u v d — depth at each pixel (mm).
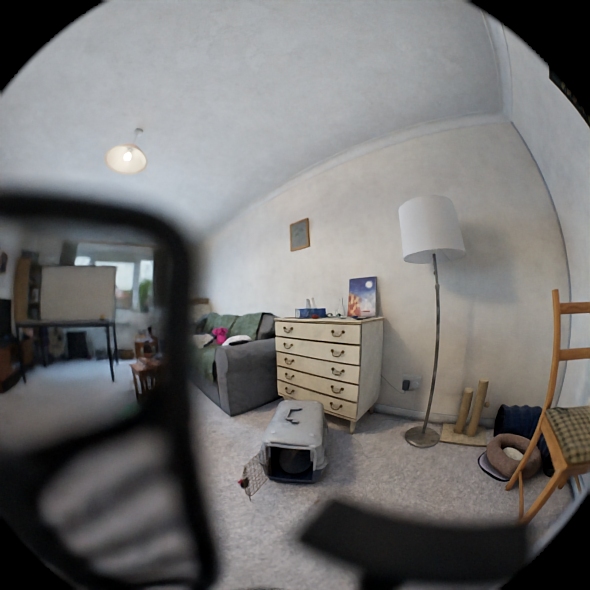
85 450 66
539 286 572
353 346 1127
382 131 1166
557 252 428
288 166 1801
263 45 462
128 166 1058
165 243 144
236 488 691
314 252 1908
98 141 830
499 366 781
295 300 2092
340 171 1645
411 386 1217
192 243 160
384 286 1427
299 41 436
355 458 896
